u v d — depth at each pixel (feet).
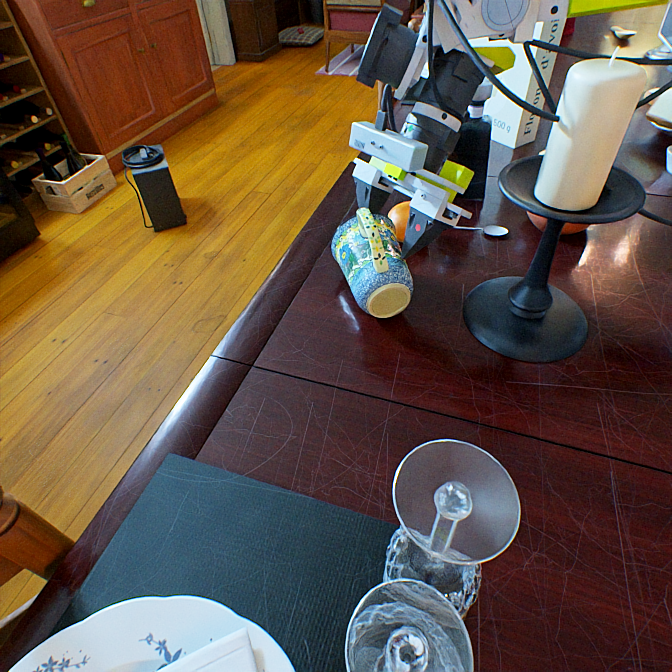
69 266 6.480
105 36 7.747
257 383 1.625
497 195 2.516
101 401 4.707
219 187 8.030
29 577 3.507
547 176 1.346
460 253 2.139
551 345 1.644
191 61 9.924
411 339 1.750
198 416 1.533
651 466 1.338
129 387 4.825
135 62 8.496
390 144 1.470
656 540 1.191
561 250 2.123
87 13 7.342
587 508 1.258
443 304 1.887
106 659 1.000
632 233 2.199
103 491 3.989
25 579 3.497
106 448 4.301
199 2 12.639
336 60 13.547
